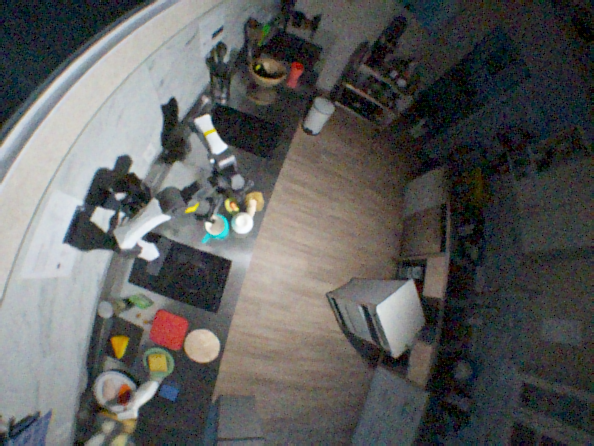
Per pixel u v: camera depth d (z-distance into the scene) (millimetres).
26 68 809
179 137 980
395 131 2987
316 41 1584
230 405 1361
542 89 1275
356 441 1691
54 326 411
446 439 1160
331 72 2314
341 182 2361
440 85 3343
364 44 1788
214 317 912
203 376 829
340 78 2374
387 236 2471
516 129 1904
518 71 1954
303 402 1749
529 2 734
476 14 1027
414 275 2106
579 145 917
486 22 1045
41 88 243
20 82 855
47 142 286
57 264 409
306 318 1936
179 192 526
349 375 1976
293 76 1344
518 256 1381
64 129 319
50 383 378
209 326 895
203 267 934
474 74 2902
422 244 2078
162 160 904
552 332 910
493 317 1327
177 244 906
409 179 2853
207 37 716
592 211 709
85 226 513
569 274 914
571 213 842
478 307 1597
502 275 1495
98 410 572
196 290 902
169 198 471
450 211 1754
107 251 685
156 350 764
